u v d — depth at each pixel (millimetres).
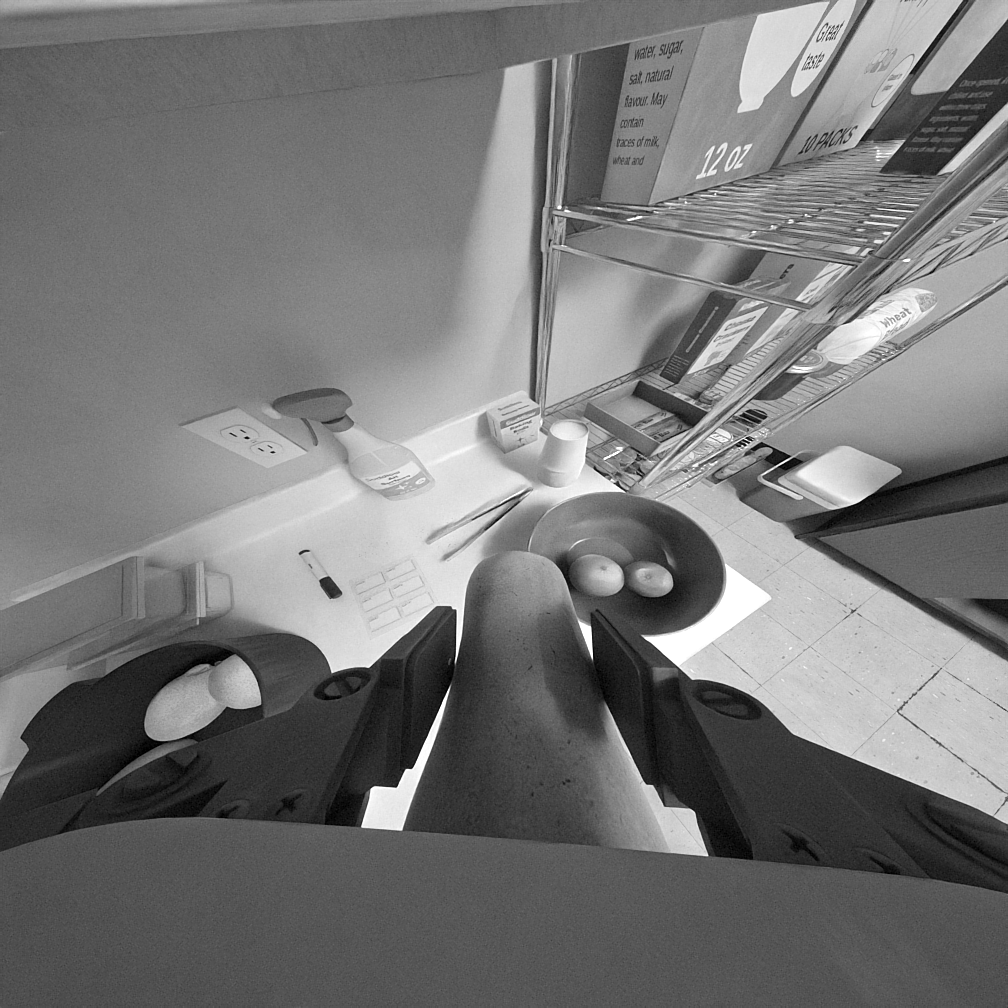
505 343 420
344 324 295
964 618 966
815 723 916
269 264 231
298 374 315
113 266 195
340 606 417
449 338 368
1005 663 962
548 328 405
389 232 250
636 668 54
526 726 60
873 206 207
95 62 138
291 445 386
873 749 872
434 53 181
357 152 204
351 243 244
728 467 1385
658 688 51
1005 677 942
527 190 272
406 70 182
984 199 127
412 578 430
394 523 493
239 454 360
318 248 237
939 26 248
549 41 169
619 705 64
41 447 260
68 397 240
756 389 246
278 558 472
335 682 52
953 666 969
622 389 569
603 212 325
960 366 862
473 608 100
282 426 360
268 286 242
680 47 182
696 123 214
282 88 167
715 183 266
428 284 301
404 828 54
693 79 190
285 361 298
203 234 202
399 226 250
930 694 933
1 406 226
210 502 407
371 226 241
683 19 129
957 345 842
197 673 329
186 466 343
